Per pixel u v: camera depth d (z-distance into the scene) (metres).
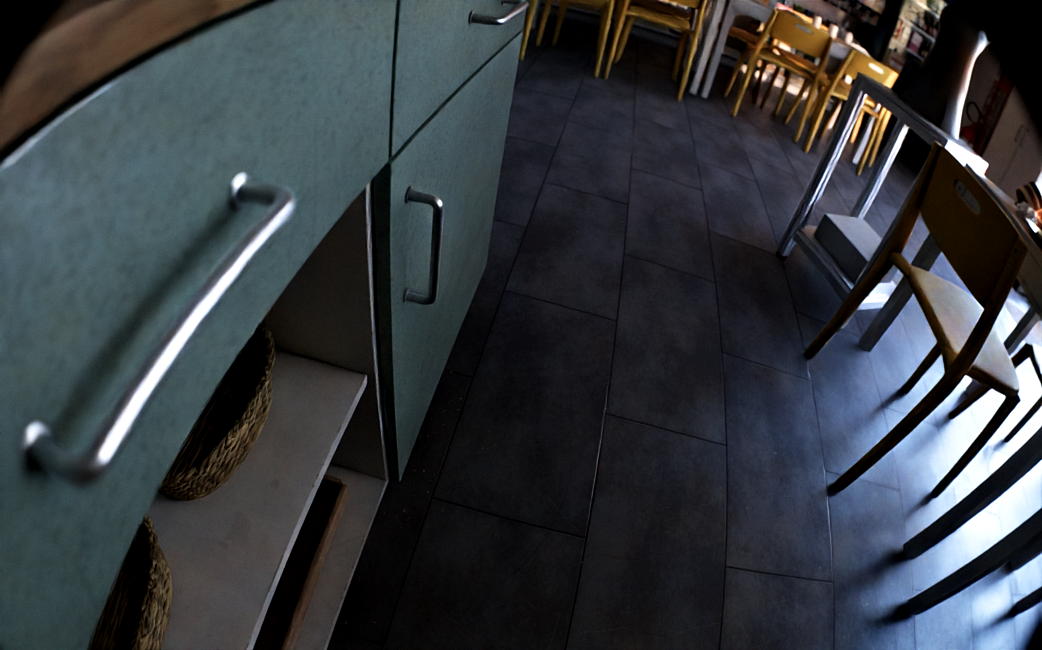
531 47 2.891
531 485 1.026
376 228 0.497
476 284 1.189
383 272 0.538
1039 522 0.557
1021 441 1.359
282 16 0.201
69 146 0.112
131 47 0.115
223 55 0.174
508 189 1.684
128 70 0.126
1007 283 0.599
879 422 1.278
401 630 0.810
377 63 0.332
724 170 2.104
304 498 0.540
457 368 1.182
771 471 1.121
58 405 0.140
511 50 0.778
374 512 0.832
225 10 0.154
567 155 1.910
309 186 0.306
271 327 0.632
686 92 2.797
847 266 1.458
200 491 0.502
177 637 0.409
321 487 0.830
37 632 0.123
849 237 1.438
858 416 1.278
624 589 0.910
